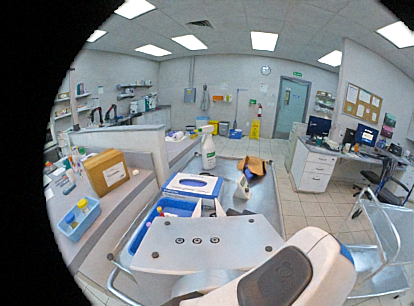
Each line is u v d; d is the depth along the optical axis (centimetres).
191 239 10.4
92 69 124.9
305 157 186.0
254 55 351.8
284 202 192.7
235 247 10.2
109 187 41.2
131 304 15.3
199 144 120.8
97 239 24.9
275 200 60.8
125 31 104.8
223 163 86.4
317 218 167.7
